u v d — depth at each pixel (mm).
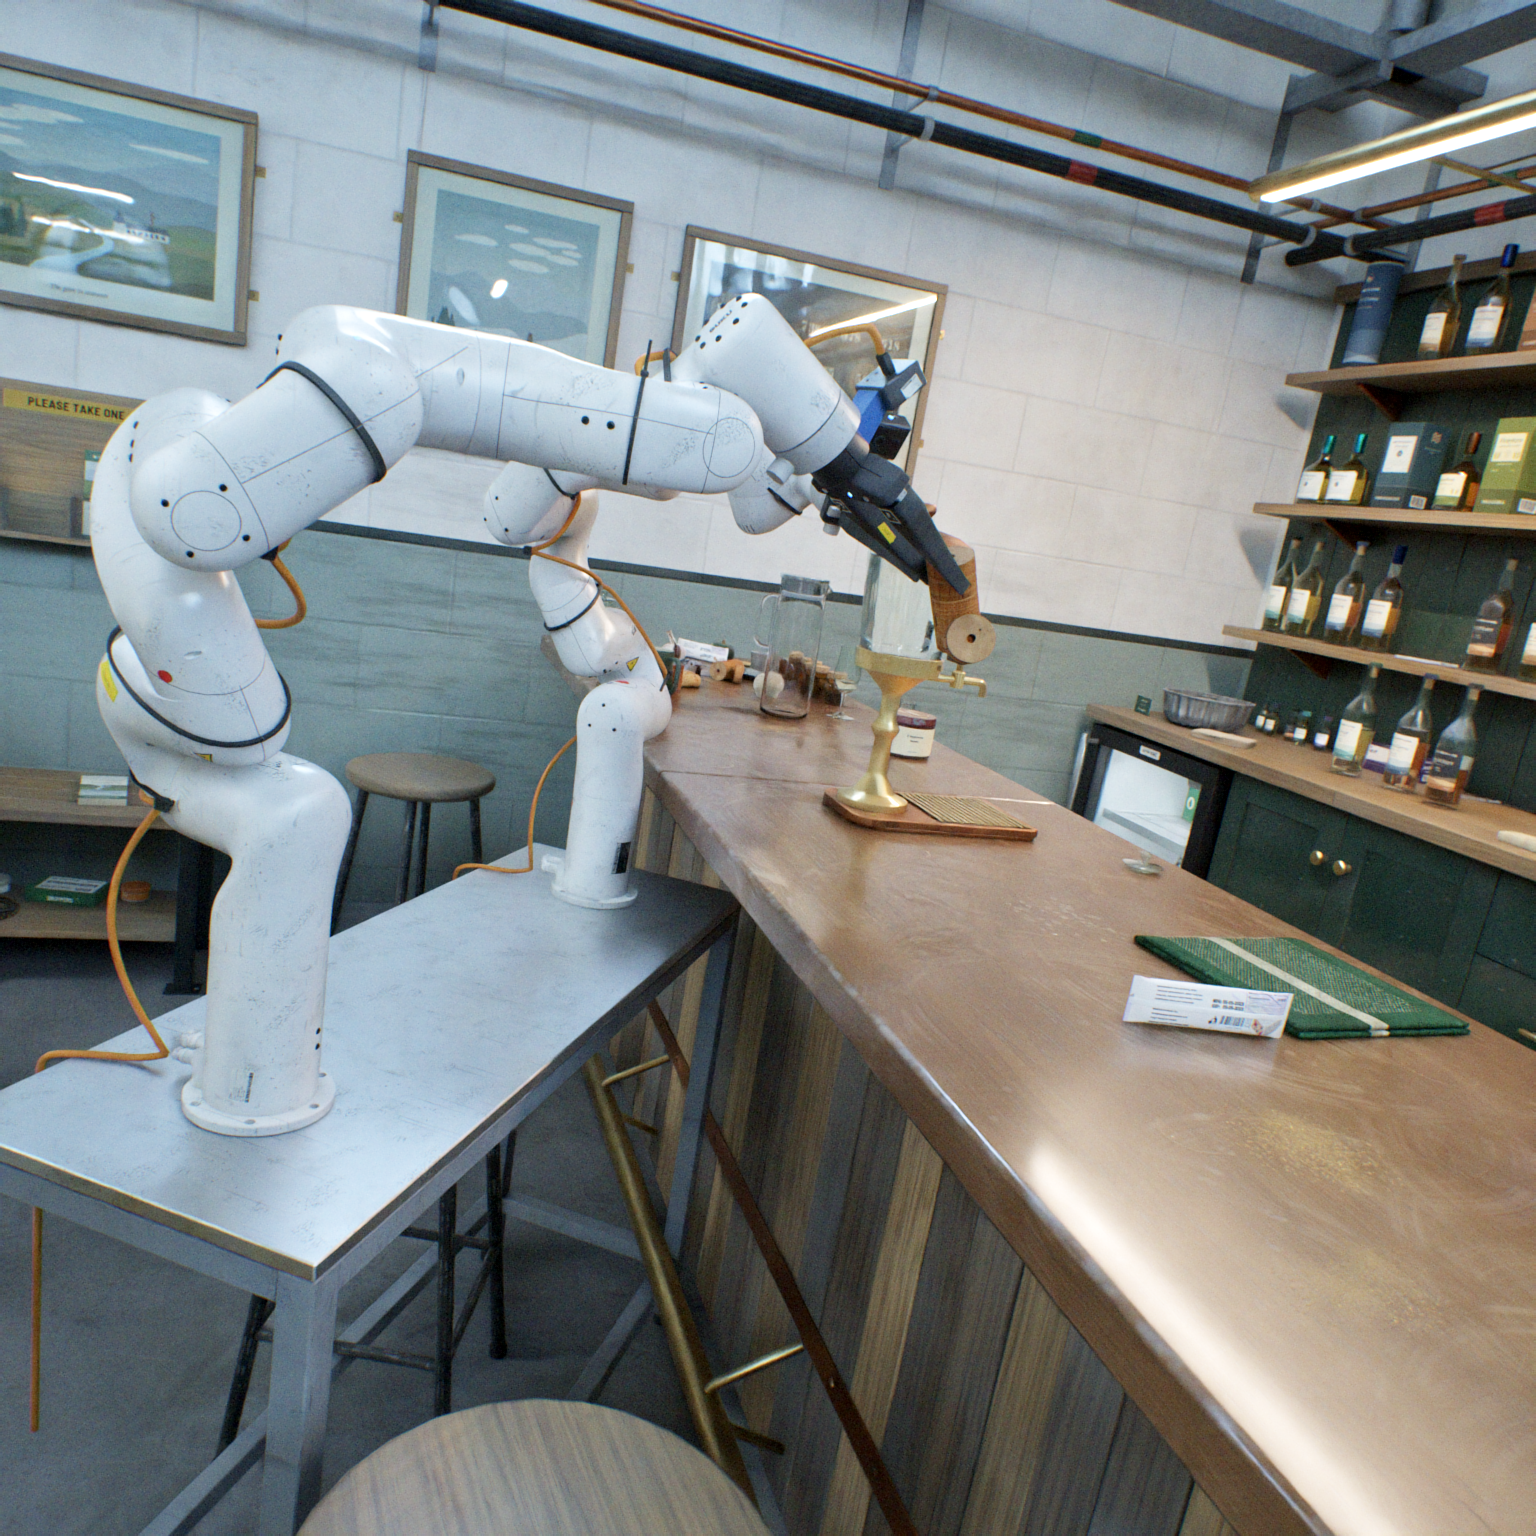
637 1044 2534
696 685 2517
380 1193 915
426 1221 2098
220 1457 1391
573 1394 1573
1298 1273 677
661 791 1672
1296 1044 1027
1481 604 3017
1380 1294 669
